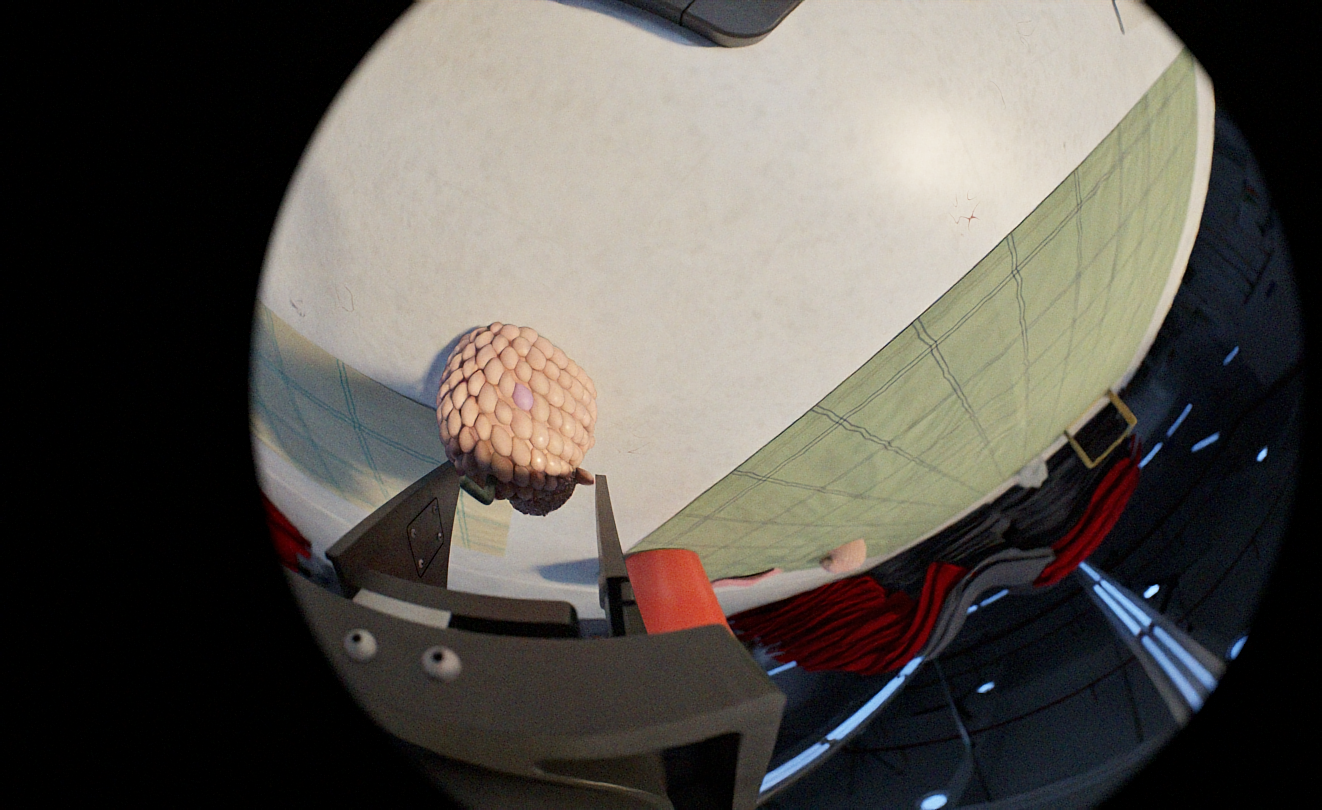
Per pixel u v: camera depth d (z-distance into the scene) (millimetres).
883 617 815
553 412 79
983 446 318
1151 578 2623
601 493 90
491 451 64
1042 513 762
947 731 2686
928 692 5116
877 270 106
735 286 96
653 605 200
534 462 73
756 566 398
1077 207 100
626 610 80
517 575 249
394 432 75
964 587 801
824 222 88
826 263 99
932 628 728
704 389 125
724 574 392
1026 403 270
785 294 104
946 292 123
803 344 123
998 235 106
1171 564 2257
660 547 246
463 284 60
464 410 58
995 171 83
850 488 257
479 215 50
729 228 82
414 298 53
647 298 89
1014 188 89
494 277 64
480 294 65
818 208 84
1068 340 205
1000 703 2464
